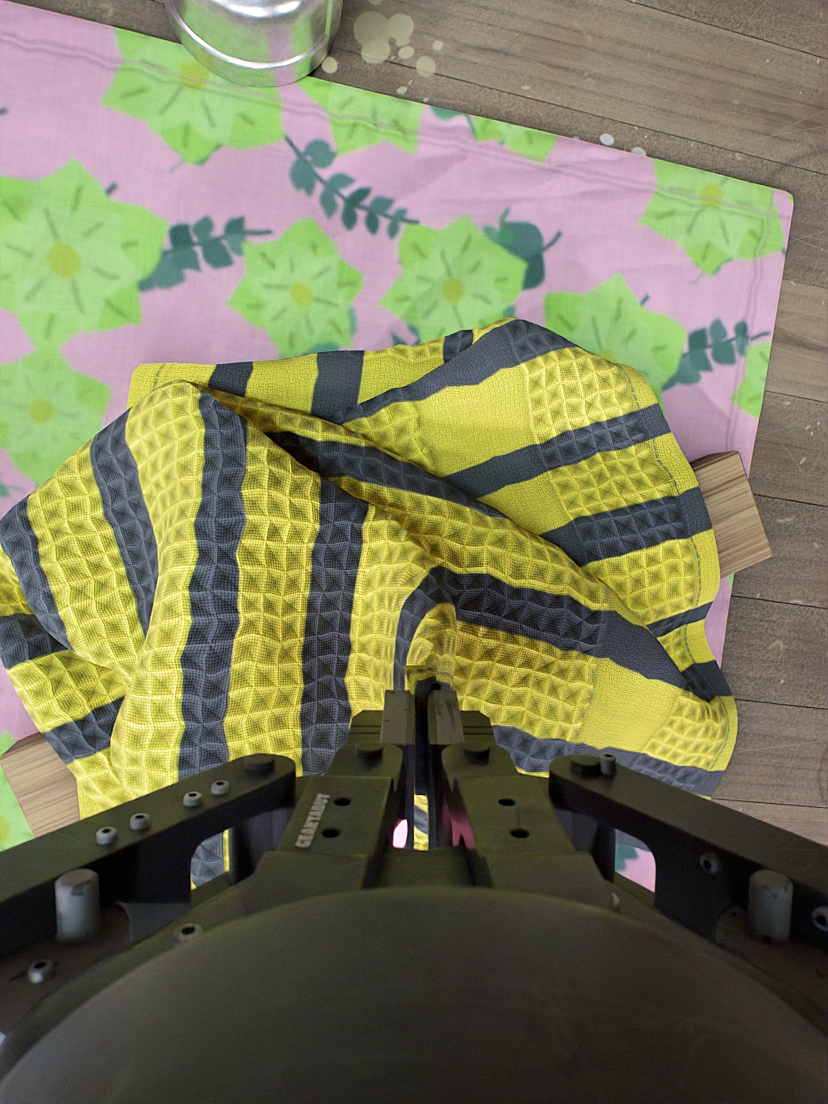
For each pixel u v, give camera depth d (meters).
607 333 0.288
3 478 0.253
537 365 0.262
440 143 0.273
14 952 0.097
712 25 0.290
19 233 0.250
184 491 0.218
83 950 0.098
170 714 0.207
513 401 0.263
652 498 0.270
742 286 0.297
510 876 0.087
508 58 0.277
